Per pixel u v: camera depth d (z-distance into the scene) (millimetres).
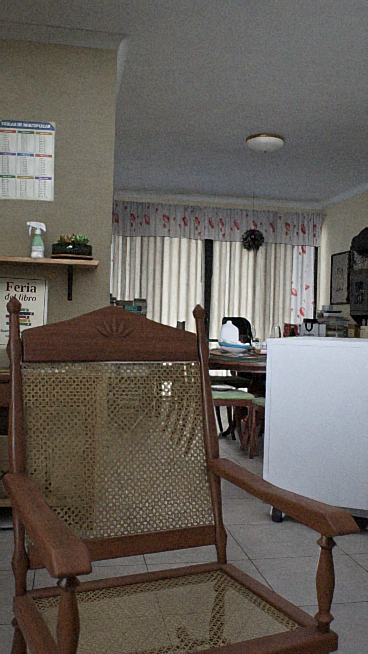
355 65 3588
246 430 4907
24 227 3256
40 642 1127
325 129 4795
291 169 6073
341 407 2939
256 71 3726
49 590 1377
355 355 2915
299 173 6223
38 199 3266
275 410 3062
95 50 3314
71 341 1541
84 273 3320
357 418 2910
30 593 1358
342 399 2937
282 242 7507
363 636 1956
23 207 3254
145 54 3531
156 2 2940
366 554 2678
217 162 5894
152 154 5675
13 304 1498
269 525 3041
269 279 7520
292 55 3485
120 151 5602
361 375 2904
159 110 4477
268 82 3892
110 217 3343
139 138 5184
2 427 3137
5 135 3230
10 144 3236
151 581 1460
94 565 2478
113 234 7077
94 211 3326
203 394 1663
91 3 2964
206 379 1672
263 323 7596
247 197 7491
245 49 3428
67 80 3288
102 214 3334
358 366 2909
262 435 5519
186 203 7443
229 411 5241
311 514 1197
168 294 7360
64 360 1522
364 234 5957
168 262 7368
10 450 1415
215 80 3887
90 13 3063
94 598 1360
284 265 7626
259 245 7142
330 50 3403
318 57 3499
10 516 2983
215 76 3823
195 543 1543
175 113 4533
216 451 1624
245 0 2897
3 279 3237
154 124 4802
